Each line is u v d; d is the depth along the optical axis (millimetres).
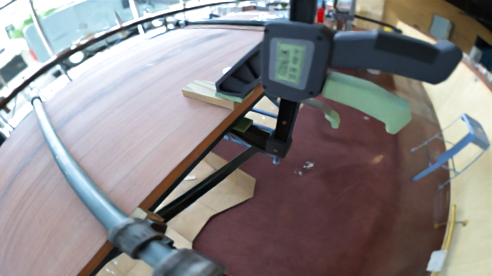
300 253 887
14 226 125
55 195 189
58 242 134
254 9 1225
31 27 1850
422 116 1632
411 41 88
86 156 243
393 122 164
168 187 229
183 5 2222
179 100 322
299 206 1124
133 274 766
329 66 160
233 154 1464
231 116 294
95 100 362
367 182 1179
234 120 331
